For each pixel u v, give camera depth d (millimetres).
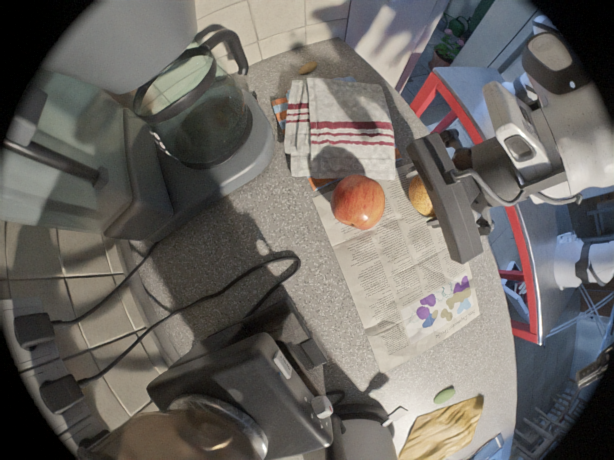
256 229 307
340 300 300
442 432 264
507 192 148
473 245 165
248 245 306
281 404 122
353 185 246
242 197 311
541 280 354
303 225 308
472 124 404
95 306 173
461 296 298
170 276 302
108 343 178
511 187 140
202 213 309
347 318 298
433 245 304
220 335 235
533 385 1089
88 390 101
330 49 335
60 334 104
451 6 1114
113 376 153
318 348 212
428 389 286
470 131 424
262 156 273
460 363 289
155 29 65
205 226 308
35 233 106
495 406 275
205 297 293
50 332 82
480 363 288
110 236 186
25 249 83
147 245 306
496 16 380
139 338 224
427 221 294
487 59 705
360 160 292
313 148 285
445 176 157
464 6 965
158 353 264
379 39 377
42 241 118
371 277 301
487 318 295
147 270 303
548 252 359
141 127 232
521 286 1072
